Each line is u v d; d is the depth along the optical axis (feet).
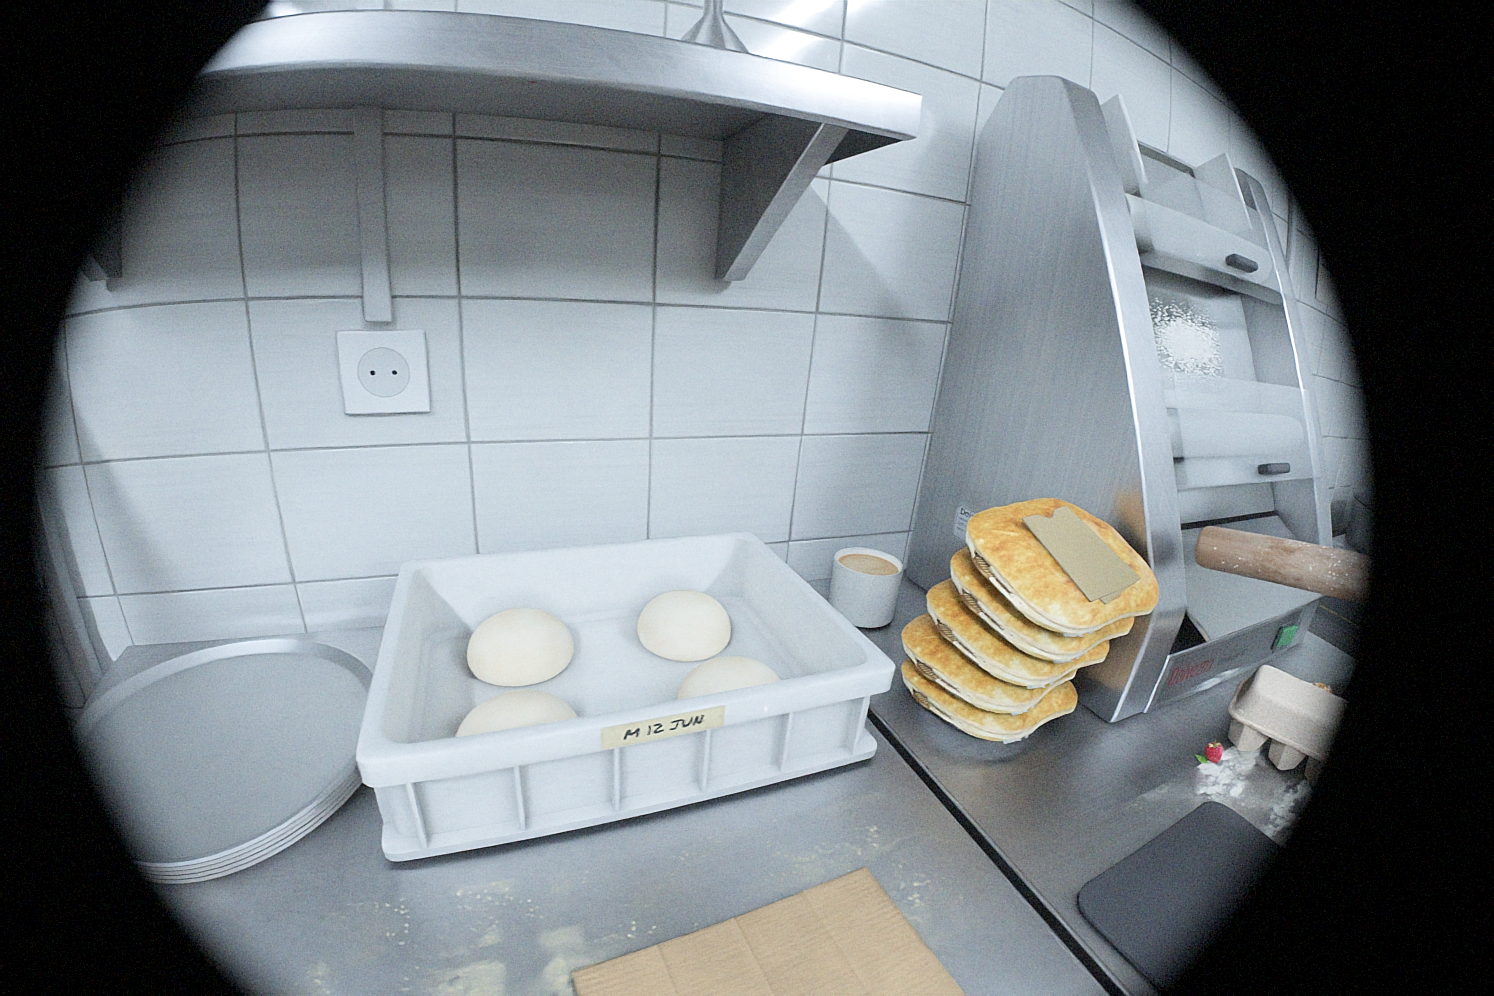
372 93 1.439
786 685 1.434
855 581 2.269
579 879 1.241
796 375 2.359
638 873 1.267
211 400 1.715
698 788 1.457
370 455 1.947
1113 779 1.570
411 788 1.159
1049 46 2.178
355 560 2.052
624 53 1.108
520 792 1.256
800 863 1.313
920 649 1.772
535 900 1.182
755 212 1.744
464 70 1.049
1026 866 1.302
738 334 2.219
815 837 1.385
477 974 1.015
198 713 1.503
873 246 2.265
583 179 1.856
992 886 1.253
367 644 2.016
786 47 1.891
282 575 1.981
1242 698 1.653
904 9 1.954
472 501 2.125
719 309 2.162
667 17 1.746
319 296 1.730
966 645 1.646
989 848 1.375
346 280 1.735
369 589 2.106
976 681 1.653
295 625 2.058
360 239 1.672
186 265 1.556
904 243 2.302
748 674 1.672
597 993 0.996
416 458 2.001
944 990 1.015
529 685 1.827
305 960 0.976
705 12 1.438
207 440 1.750
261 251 1.621
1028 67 2.186
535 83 1.414
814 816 1.447
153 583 1.830
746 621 2.270
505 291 1.905
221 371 1.697
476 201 1.778
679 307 2.112
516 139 1.754
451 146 1.697
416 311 1.837
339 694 1.662
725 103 1.233
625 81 1.130
